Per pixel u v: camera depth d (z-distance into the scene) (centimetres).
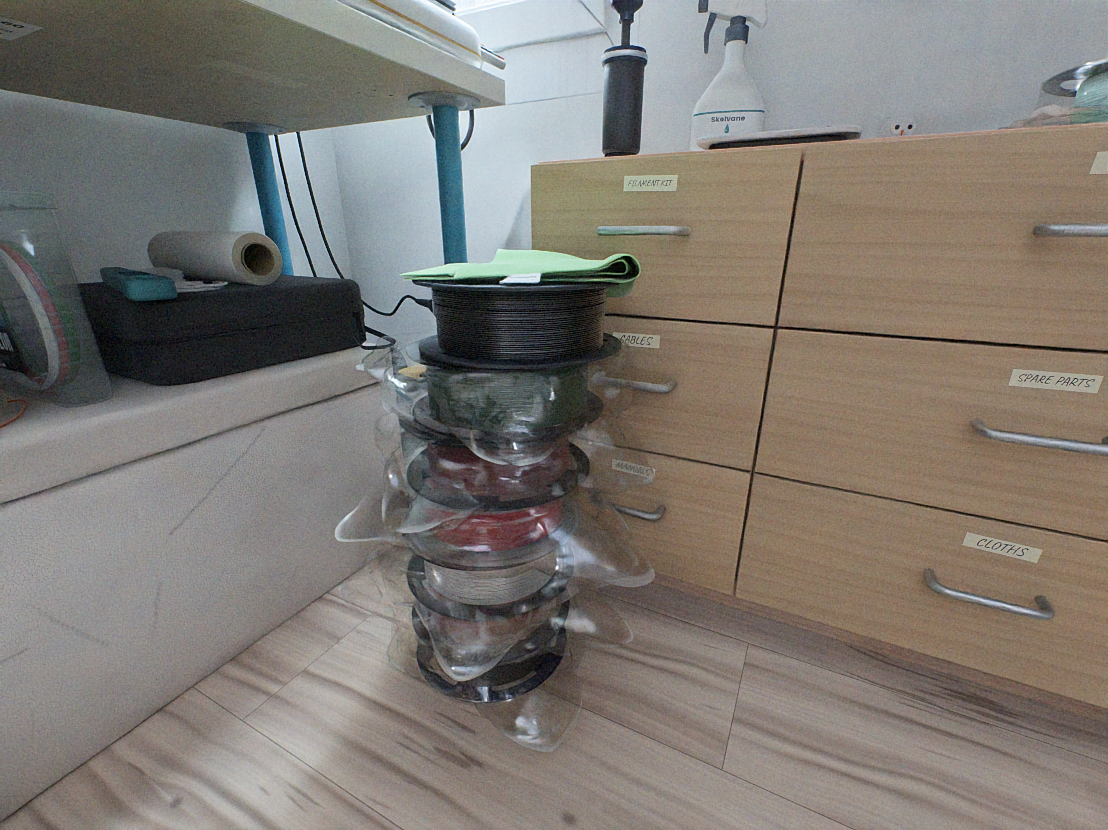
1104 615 49.5
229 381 59.4
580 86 90.3
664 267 58.3
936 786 49.7
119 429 49.3
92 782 49.8
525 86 94.8
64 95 74.5
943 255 46.3
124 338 55.2
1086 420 45.4
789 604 64.6
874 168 46.6
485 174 104.4
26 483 43.9
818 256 50.9
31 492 44.6
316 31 50.7
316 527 72.2
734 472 62.3
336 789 49.3
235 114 86.1
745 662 64.0
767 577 64.8
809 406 55.8
